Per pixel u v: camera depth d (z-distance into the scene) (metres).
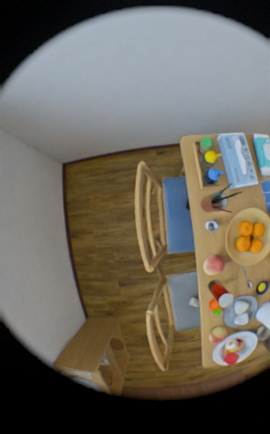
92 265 1.328
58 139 0.926
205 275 0.640
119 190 1.374
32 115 0.612
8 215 0.665
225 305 0.484
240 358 0.558
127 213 1.360
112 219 1.357
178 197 0.925
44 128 0.758
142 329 1.279
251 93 0.685
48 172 1.112
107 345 0.884
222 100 0.770
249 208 0.625
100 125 0.899
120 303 1.302
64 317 0.941
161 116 0.911
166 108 0.833
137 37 0.365
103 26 0.298
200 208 0.661
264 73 0.519
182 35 0.369
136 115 0.866
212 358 0.602
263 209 0.659
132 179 1.380
